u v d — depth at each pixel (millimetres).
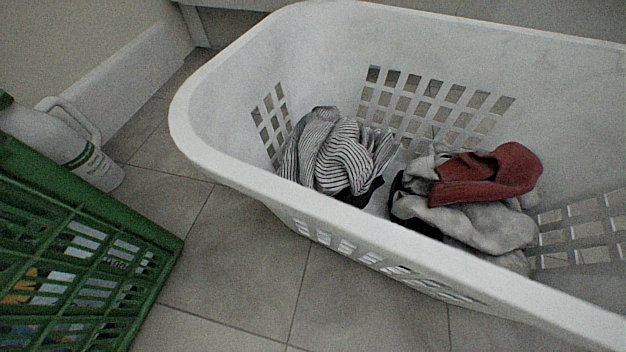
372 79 662
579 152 307
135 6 558
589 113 292
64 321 227
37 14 397
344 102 450
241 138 313
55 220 203
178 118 203
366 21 341
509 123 349
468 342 316
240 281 365
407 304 343
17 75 389
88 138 502
